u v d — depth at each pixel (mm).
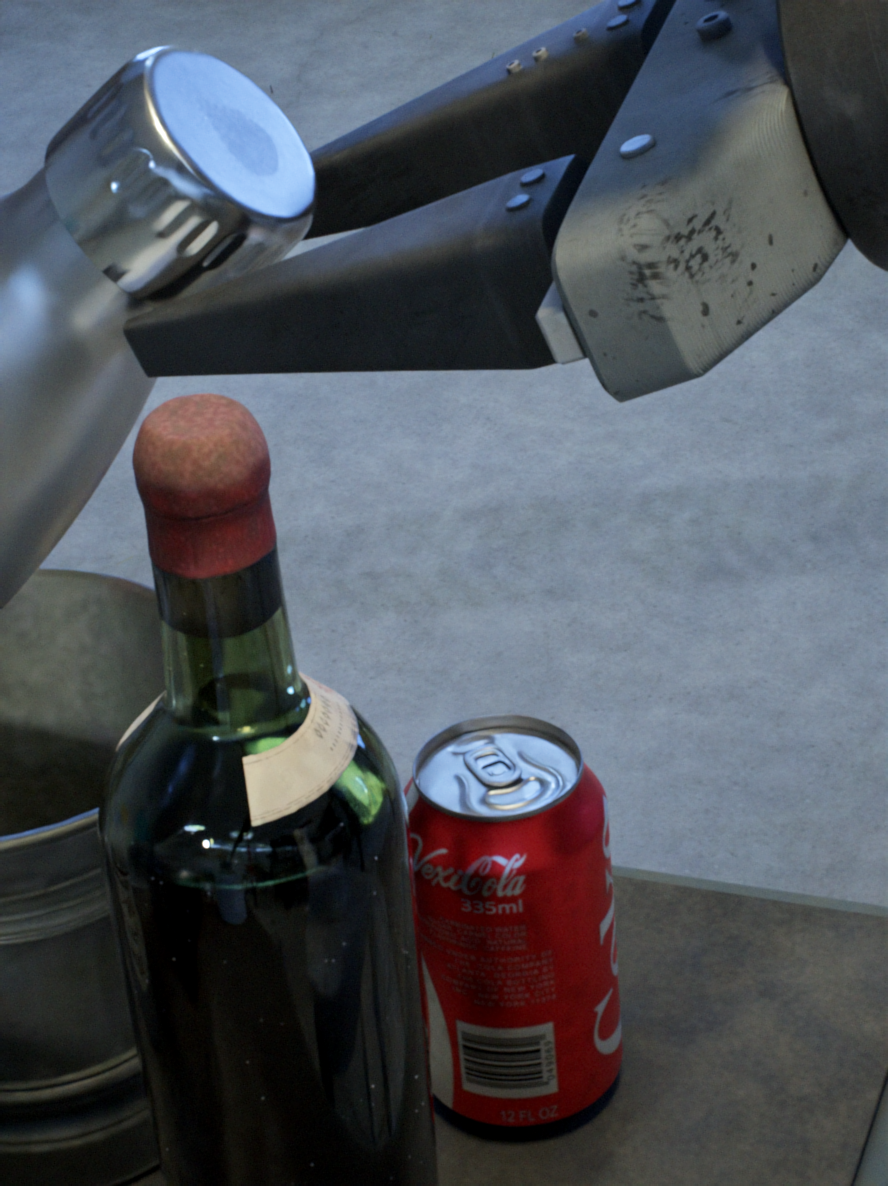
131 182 541
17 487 577
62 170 551
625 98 517
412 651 2571
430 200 575
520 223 493
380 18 3674
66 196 550
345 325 521
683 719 2463
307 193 561
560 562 2666
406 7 3696
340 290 517
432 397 2918
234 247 547
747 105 487
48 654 947
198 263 548
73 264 555
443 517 2741
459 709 2497
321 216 584
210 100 555
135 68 548
